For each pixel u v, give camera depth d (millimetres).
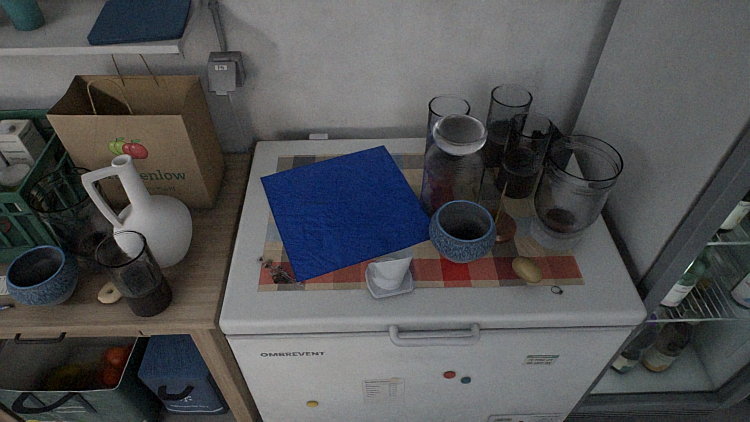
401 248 1140
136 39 1047
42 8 1166
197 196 1336
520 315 1022
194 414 1719
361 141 1413
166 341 1593
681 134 973
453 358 1150
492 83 1409
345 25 1273
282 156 1367
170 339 1598
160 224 1127
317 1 1226
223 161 1459
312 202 1241
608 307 1031
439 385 1258
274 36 1291
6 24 1111
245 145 1510
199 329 1213
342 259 1118
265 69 1361
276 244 1152
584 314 1023
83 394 1462
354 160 1352
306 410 1359
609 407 1577
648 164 1088
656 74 1051
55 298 1086
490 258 1119
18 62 1329
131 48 1044
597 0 1240
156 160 1241
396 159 1356
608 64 1254
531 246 1143
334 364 1159
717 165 879
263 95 1422
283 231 1178
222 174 1450
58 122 1159
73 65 1339
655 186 1063
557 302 1040
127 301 1097
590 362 1181
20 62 1329
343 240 1157
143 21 1090
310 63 1350
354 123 1502
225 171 1479
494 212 1188
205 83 1389
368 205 1234
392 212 1217
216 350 1294
